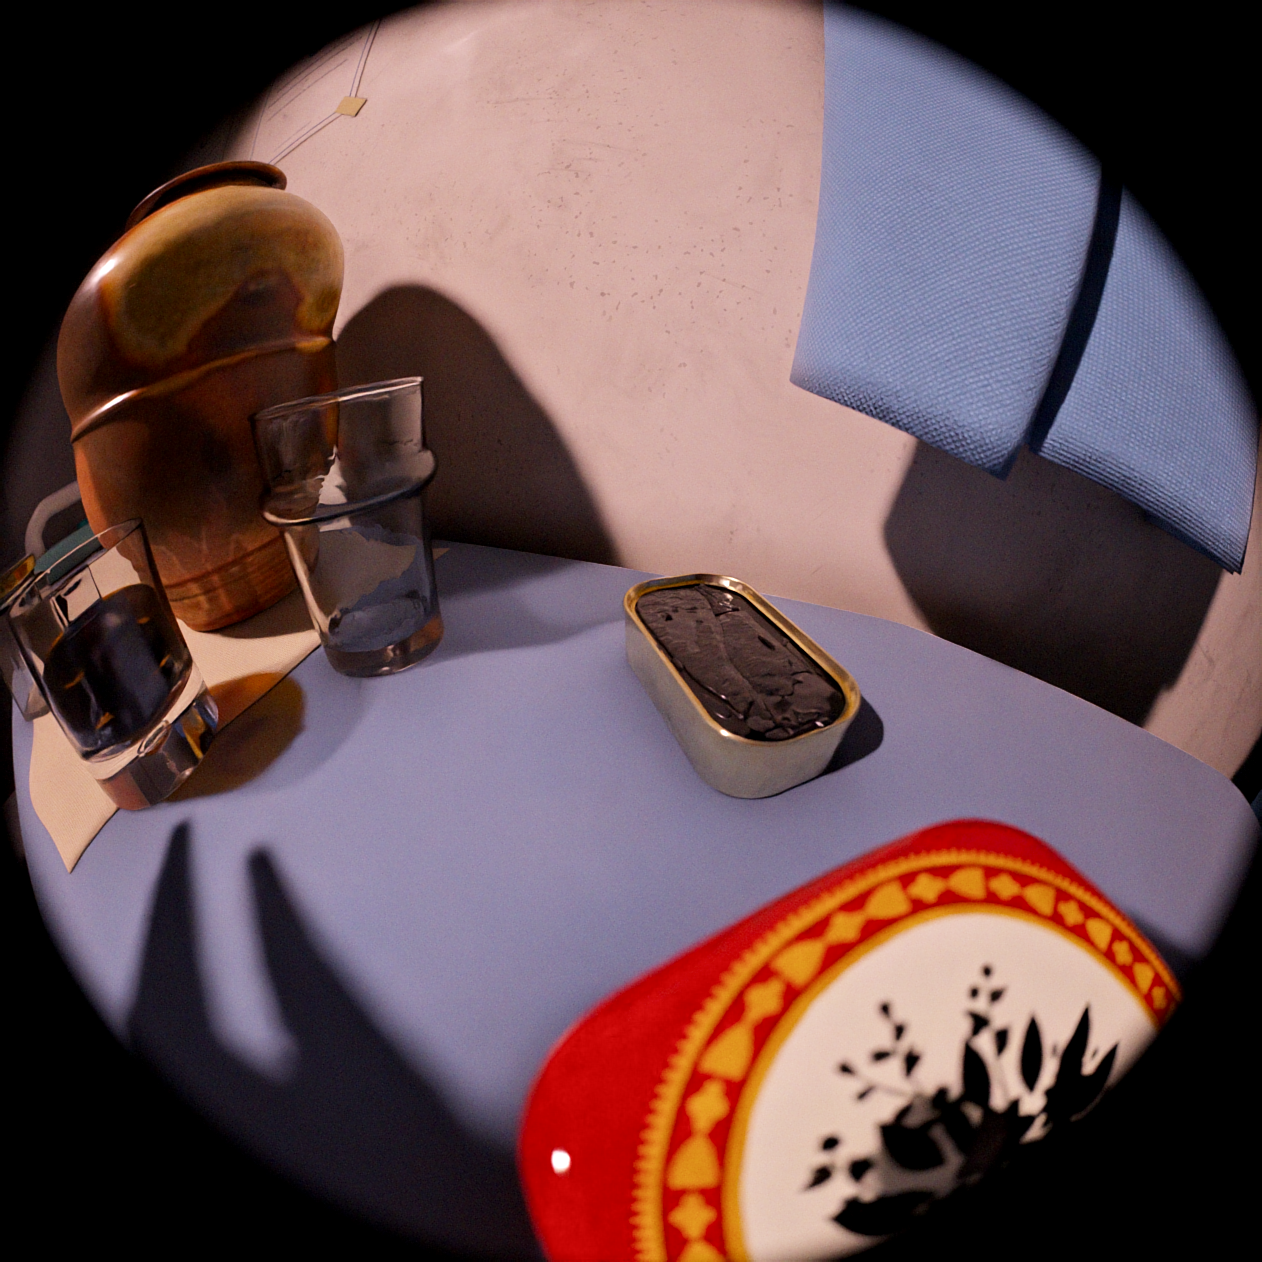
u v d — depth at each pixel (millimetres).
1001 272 72
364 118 154
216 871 94
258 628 211
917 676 196
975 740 158
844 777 148
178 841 97
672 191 174
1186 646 170
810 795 142
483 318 245
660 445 259
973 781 140
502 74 131
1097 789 124
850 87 62
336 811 126
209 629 204
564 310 230
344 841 117
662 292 210
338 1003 74
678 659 163
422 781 141
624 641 215
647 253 199
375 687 179
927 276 88
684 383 235
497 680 188
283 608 230
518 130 162
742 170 156
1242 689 138
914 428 113
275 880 99
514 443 287
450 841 123
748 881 116
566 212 194
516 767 150
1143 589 178
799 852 124
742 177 158
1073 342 73
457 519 334
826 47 54
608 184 179
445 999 82
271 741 146
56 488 351
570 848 125
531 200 193
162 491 128
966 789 138
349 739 153
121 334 73
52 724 110
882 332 106
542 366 253
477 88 140
